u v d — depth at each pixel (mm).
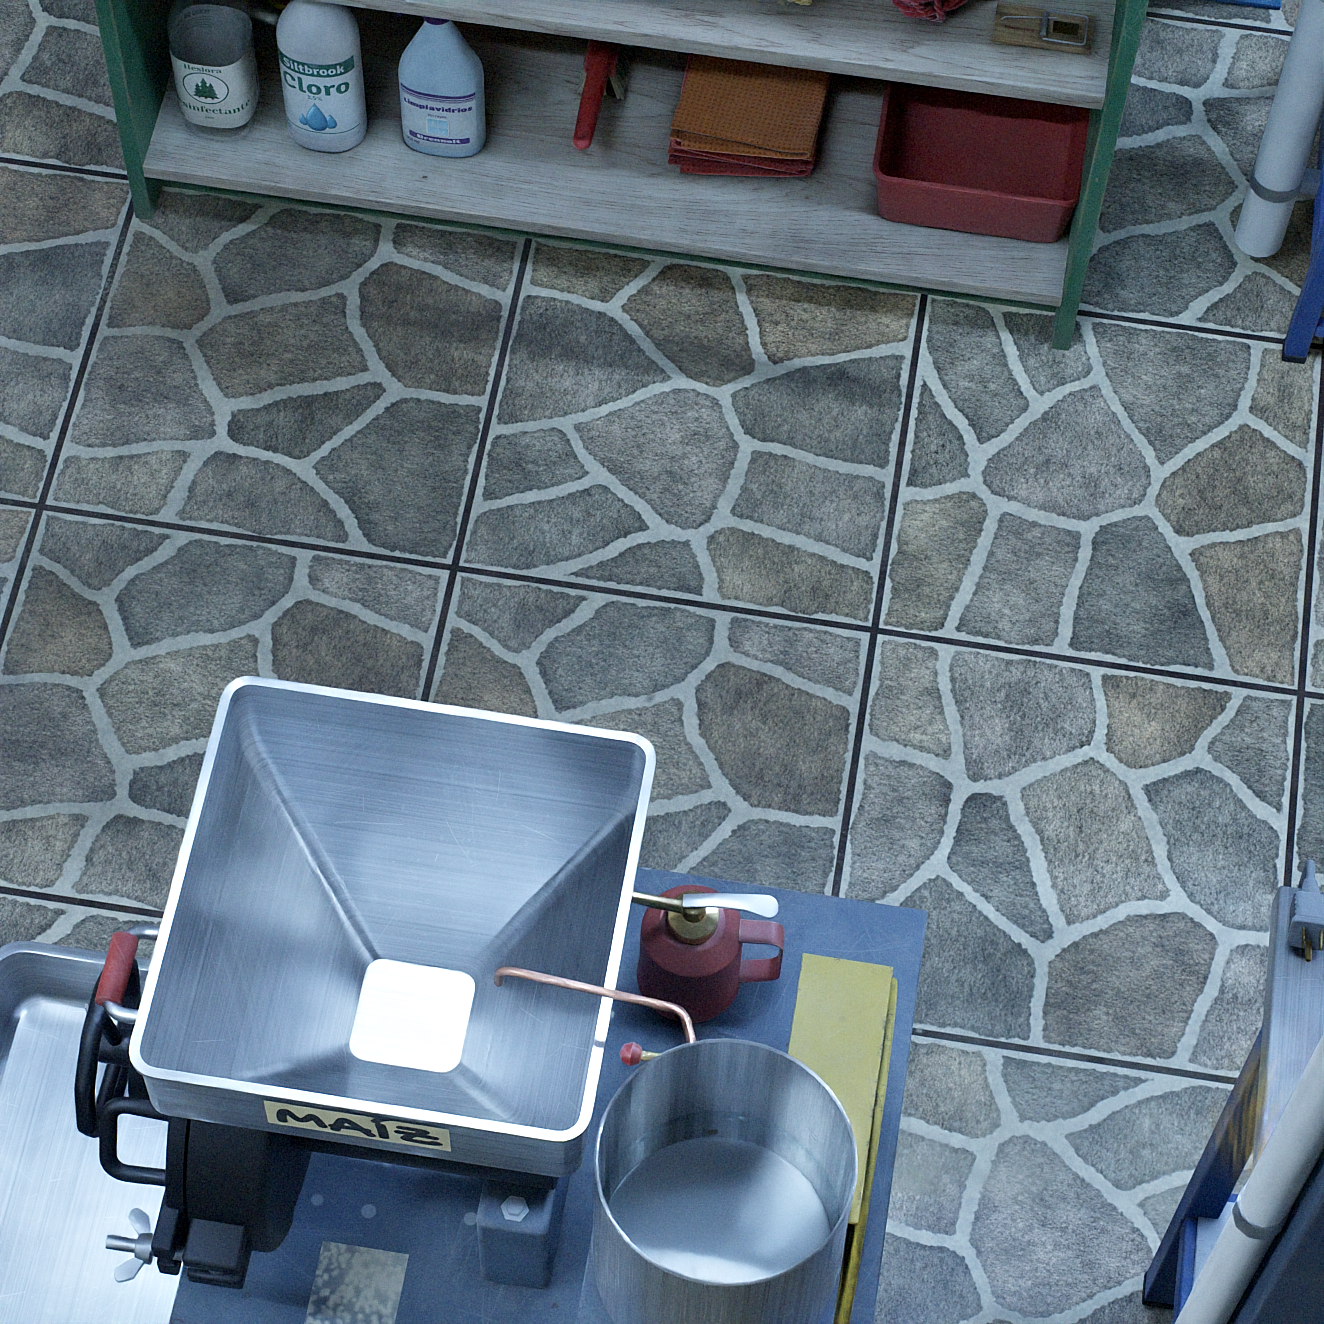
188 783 3306
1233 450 3537
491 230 3655
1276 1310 1430
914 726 3358
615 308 3612
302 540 3453
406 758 2060
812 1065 2084
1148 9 3845
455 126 3535
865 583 3442
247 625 3399
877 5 3306
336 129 3547
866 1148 2057
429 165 3582
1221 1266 1429
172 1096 1909
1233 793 3327
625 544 3459
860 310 3618
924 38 3285
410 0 3295
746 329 3602
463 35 3675
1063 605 3434
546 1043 2010
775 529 3473
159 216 3661
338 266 3632
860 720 3360
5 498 3470
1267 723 3369
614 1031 2395
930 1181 3111
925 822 3303
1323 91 3350
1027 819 3307
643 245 3551
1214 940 3244
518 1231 2193
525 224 3552
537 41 3673
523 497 3486
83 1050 2154
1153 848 3294
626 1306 1730
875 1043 2092
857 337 3600
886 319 3613
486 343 3584
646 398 3553
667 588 3433
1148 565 3461
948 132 3618
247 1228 2134
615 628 3408
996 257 3537
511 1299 2292
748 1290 1643
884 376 3575
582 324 3600
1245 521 3492
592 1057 1888
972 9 3306
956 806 3313
